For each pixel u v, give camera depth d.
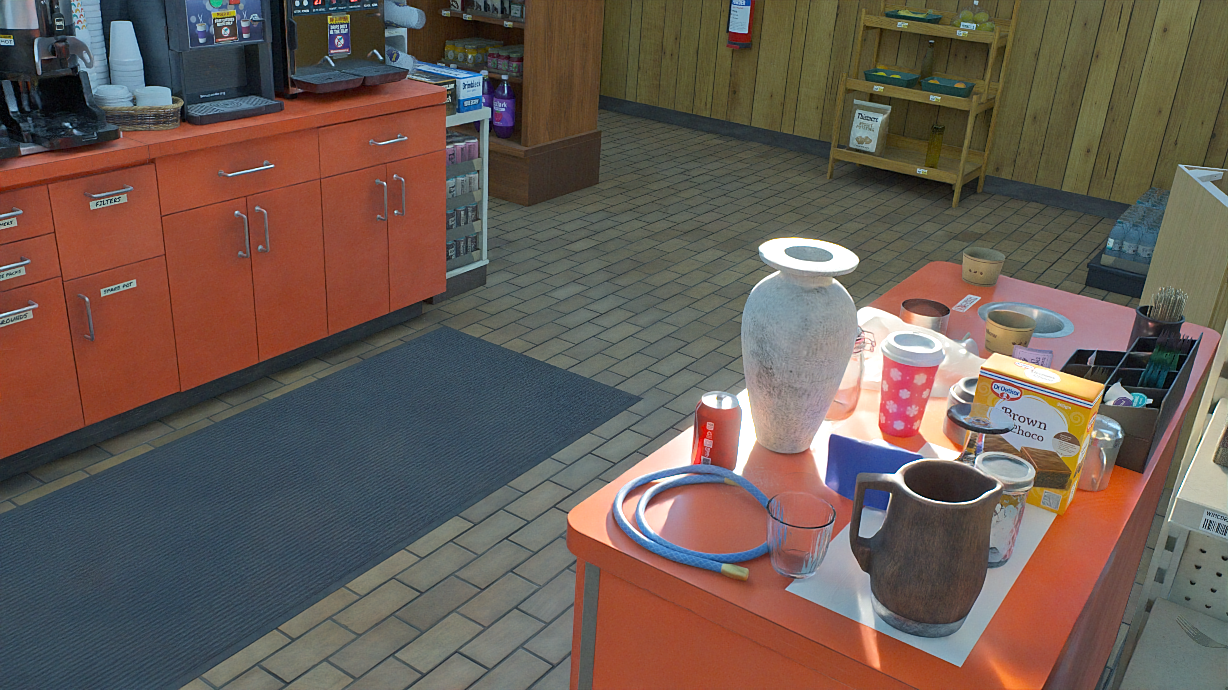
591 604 1.448
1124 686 1.293
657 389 3.735
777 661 1.293
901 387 1.638
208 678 2.331
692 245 5.155
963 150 5.903
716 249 5.124
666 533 1.401
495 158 5.568
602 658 1.469
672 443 1.617
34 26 2.742
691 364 3.938
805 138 6.938
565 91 5.578
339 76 3.560
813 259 1.554
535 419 3.473
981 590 1.330
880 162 6.195
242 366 3.442
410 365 3.773
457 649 2.465
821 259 1.547
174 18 3.047
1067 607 1.312
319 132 3.430
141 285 3.063
